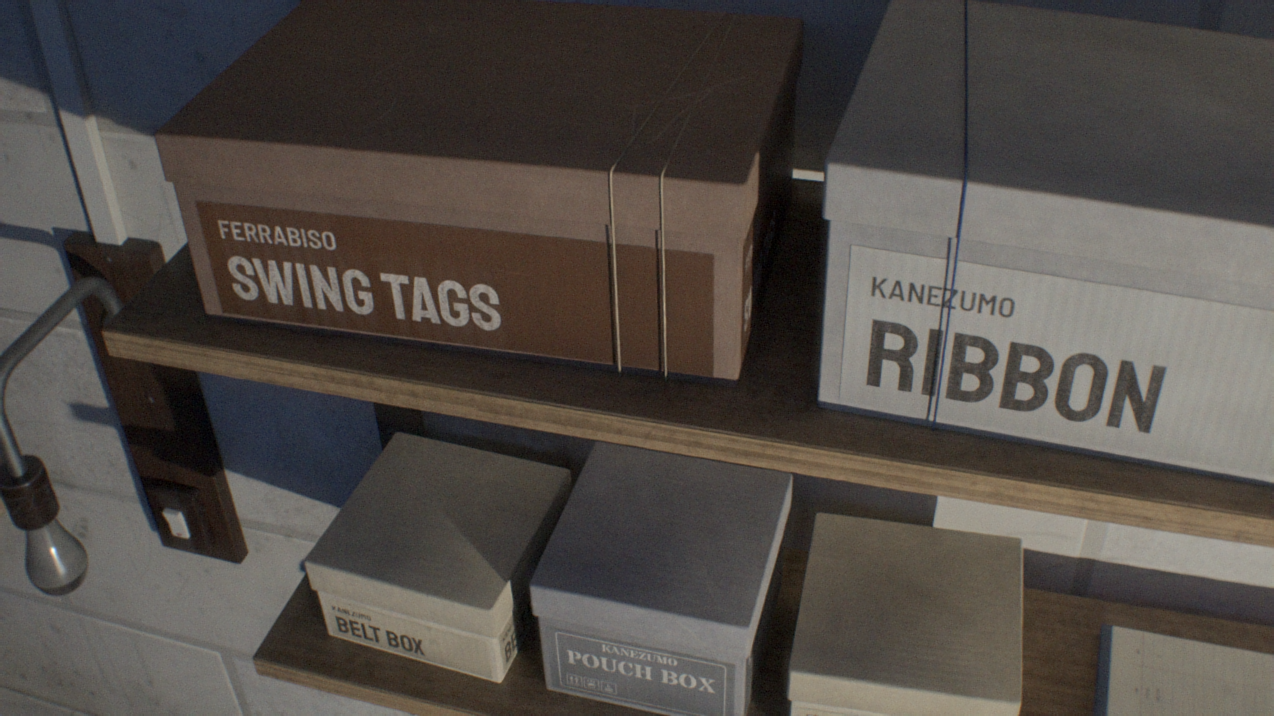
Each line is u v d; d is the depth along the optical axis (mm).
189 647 1502
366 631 986
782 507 943
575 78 716
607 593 882
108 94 1046
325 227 698
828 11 832
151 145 1065
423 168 656
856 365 652
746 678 898
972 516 1041
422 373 712
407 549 965
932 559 935
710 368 687
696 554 908
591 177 634
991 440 650
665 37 756
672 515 941
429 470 1034
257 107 706
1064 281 586
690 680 904
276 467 1257
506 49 751
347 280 716
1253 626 971
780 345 720
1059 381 618
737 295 656
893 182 584
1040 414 632
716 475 973
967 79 653
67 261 1177
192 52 997
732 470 976
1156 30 701
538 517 987
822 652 871
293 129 682
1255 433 597
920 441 651
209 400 1230
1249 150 589
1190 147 592
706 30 763
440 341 724
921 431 657
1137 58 672
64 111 1053
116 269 1134
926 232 593
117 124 1065
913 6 733
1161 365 594
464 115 685
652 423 673
